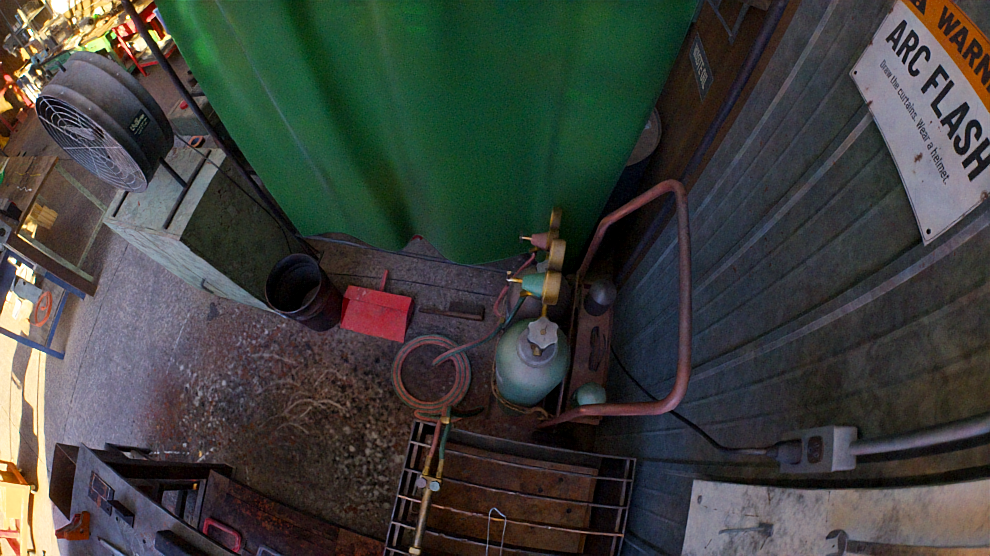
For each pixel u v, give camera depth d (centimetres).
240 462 161.2
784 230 57.2
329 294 175.8
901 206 29.9
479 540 85.4
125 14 248.7
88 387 171.6
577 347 125.4
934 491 16.0
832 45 41.4
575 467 124.4
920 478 19.4
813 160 49.4
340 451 166.4
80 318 193.4
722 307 77.4
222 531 128.6
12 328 186.2
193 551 68.2
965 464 14.2
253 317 195.6
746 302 67.3
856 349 35.5
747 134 72.5
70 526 61.7
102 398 169.4
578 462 125.3
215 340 189.5
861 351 34.5
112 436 159.5
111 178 111.2
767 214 62.7
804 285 49.6
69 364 177.3
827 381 39.9
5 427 145.1
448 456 126.9
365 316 195.4
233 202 140.7
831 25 40.7
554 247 74.2
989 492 9.5
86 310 196.3
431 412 173.6
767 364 56.0
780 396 50.1
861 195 37.7
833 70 42.3
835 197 43.4
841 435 31.1
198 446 162.9
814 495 33.0
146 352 184.8
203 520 129.8
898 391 26.7
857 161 38.4
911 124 26.7
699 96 104.8
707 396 75.3
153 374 179.0
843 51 39.0
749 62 59.0
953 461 15.8
